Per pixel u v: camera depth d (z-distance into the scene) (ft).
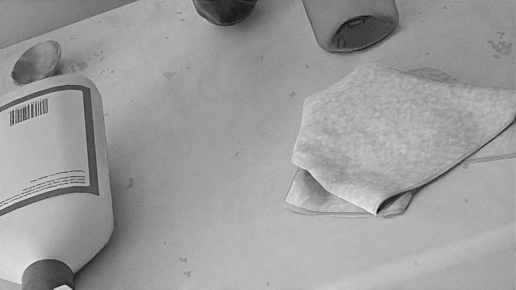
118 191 3.574
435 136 3.211
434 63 3.572
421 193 3.085
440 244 2.899
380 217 3.060
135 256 3.276
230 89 3.850
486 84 3.391
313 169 3.232
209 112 3.775
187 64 4.087
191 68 4.054
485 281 2.902
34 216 3.236
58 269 3.135
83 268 3.311
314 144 3.300
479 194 3.004
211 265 3.131
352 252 2.984
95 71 4.275
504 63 3.448
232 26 4.207
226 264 3.113
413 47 3.687
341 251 3.001
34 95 3.623
